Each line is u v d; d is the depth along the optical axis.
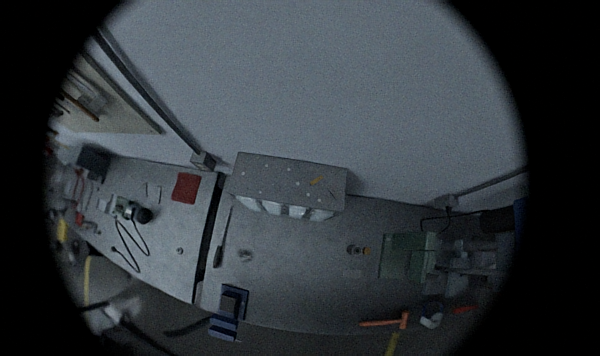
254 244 0.819
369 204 0.865
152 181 0.928
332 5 0.147
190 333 1.340
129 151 0.871
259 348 1.313
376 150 0.458
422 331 1.248
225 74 0.294
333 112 0.356
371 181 0.684
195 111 0.424
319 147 0.514
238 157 0.628
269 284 0.758
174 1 0.140
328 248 0.806
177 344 1.276
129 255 0.784
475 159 0.336
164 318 1.377
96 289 1.394
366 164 0.553
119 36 0.173
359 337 1.317
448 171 0.447
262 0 0.152
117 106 0.379
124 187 0.921
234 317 0.635
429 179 0.540
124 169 0.963
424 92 0.230
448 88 0.199
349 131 0.408
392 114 0.311
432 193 0.661
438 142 0.340
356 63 0.227
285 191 0.587
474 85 0.165
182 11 0.159
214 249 0.811
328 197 0.578
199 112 0.428
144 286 1.487
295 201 0.576
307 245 0.813
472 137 0.271
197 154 0.675
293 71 0.271
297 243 0.817
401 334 1.274
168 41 0.210
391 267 0.732
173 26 0.183
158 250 0.802
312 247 0.810
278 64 0.261
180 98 0.372
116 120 0.466
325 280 0.758
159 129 0.541
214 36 0.210
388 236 0.782
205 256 1.420
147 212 0.828
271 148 0.576
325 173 0.603
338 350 1.281
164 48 0.224
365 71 0.236
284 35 0.204
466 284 0.522
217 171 0.943
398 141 0.391
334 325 0.680
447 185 0.544
